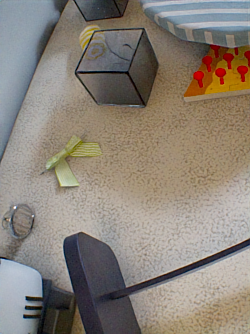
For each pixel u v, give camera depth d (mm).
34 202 416
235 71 381
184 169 365
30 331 281
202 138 373
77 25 550
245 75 374
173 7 326
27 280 293
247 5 294
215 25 295
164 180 368
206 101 392
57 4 593
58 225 390
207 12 307
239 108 373
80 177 408
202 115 386
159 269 328
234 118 370
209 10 307
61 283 356
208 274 308
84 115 448
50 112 475
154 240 343
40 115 480
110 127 424
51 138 452
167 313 305
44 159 440
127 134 411
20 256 390
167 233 341
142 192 371
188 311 299
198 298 301
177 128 390
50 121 467
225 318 283
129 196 374
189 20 309
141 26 491
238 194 332
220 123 373
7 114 496
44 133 461
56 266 368
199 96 388
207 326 286
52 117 469
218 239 320
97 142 421
